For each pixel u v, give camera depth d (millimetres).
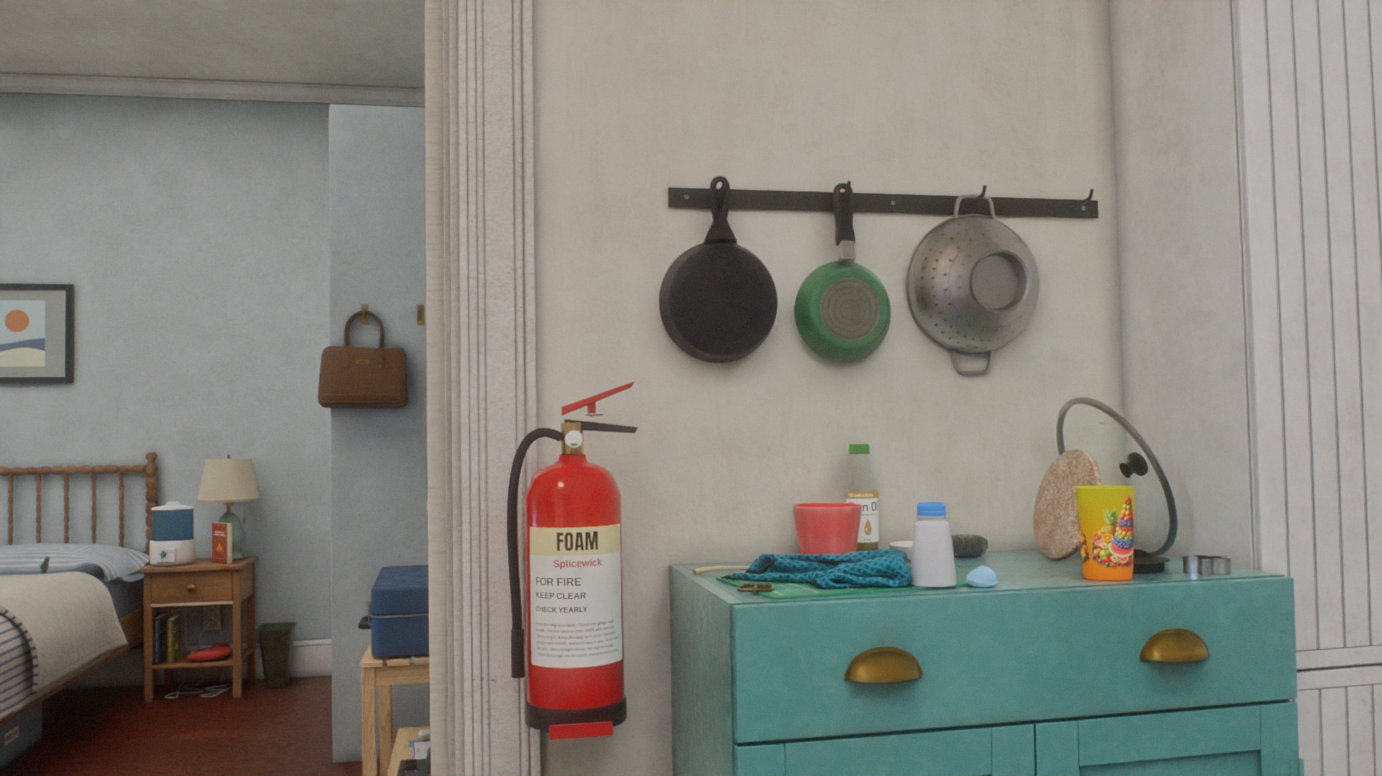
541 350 1748
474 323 1710
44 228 5021
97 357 5043
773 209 1831
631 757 1748
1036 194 1931
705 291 1748
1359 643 1631
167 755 3867
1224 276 1678
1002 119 1924
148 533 4995
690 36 1819
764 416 1816
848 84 1870
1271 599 1482
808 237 1844
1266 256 1627
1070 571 1592
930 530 1445
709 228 1786
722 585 1515
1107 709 1427
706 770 1497
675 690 1725
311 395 5223
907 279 1862
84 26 4441
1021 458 1903
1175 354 1799
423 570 3466
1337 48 1669
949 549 1448
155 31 4517
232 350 5161
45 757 3852
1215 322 1699
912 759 1372
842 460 1839
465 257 1712
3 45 4625
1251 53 1637
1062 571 1594
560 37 1775
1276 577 1498
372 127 3872
